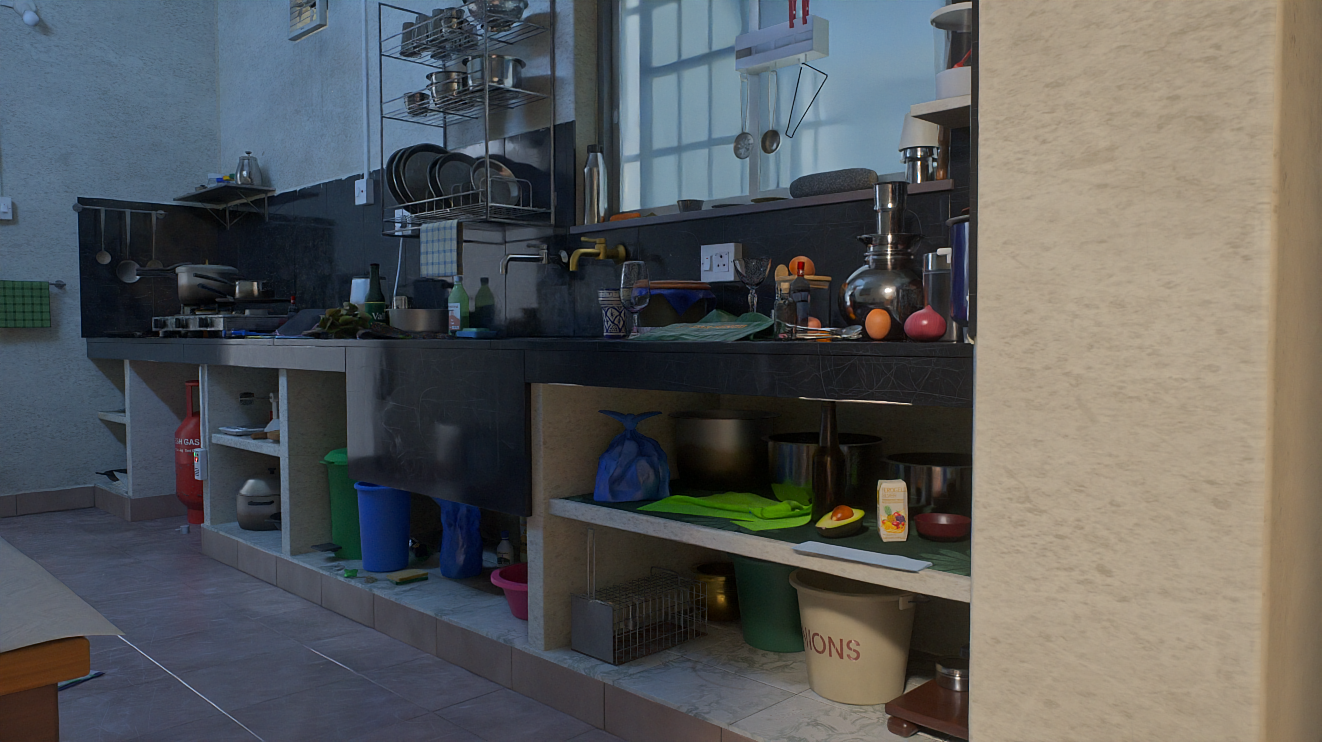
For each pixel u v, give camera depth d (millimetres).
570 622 2088
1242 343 803
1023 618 946
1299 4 820
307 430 2955
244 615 2684
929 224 1990
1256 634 805
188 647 2405
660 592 2063
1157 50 843
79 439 4325
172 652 2368
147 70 4483
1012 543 952
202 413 3382
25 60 4137
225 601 2818
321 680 2174
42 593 568
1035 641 938
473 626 2216
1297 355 851
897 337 1866
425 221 3146
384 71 3549
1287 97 799
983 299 965
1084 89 888
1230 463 813
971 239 976
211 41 4684
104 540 3658
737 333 1678
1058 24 903
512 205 2757
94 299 4349
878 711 1712
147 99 4486
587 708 1925
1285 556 839
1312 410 902
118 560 3334
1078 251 897
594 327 2751
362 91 3671
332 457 2867
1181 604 843
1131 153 861
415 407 2331
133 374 4003
